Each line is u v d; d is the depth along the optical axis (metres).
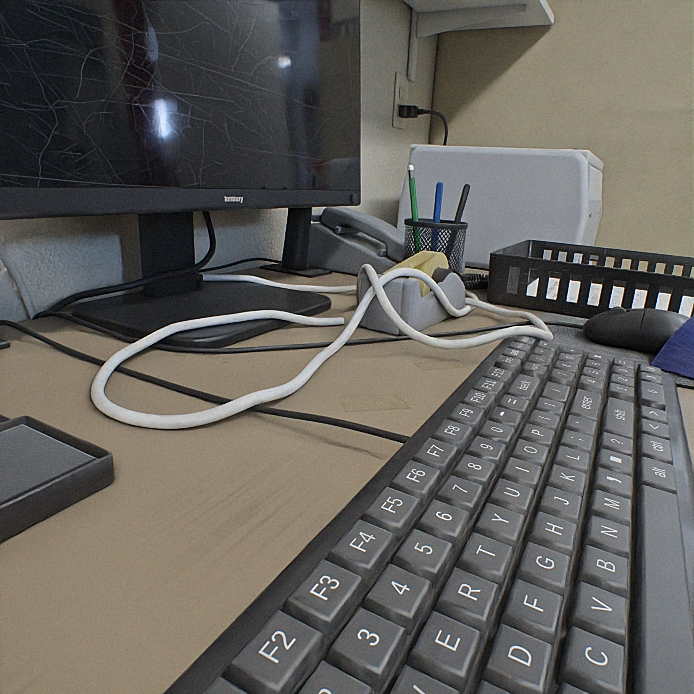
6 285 0.513
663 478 0.240
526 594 0.164
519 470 0.235
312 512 0.235
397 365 0.431
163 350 0.434
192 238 0.587
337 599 0.155
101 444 0.282
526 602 0.160
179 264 0.577
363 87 1.038
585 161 0.889
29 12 0.322
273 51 0.533
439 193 0.629
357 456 0.286
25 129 0.331
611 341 0.499
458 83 1.303
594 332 0.507
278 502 0.241
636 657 0.148
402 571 0.168
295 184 0.596
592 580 0.174
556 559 0.180
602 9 1.119
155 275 0.544
